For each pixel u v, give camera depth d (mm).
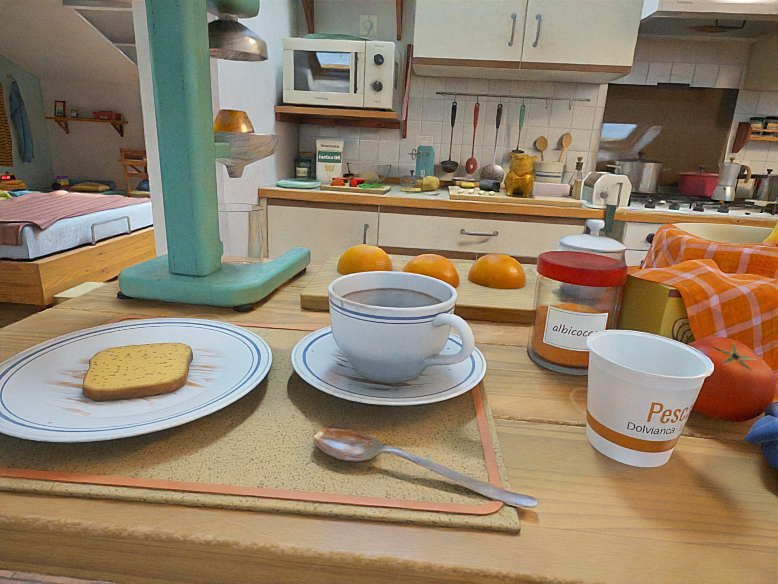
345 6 2228
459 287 605
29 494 258
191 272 545
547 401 381
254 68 1788
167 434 307
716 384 344
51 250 3008
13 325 466
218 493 259
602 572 229
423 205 1864
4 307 2990
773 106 2190
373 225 1924
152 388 332
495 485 276
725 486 294
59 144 5390
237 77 1647
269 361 373
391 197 1866
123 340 411
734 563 239
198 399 326
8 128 4785
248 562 237
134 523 243
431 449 307
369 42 1927
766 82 2024
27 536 244
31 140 5017
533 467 301
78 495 257
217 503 254
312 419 332
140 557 242
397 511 254
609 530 255
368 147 2395
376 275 420
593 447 325
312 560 233
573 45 1902
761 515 272
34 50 4606
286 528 245
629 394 293
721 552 245
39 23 4137
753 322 407
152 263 591
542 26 1892
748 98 2189
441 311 347
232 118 600
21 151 4995
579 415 363
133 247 3697
